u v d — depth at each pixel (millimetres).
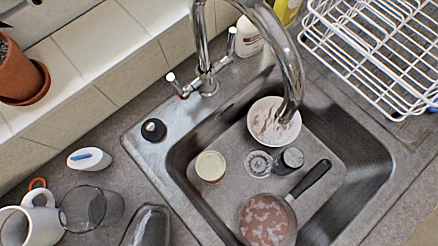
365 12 640
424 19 633
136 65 490
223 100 556
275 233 622
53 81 416
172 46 525
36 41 438
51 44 439
